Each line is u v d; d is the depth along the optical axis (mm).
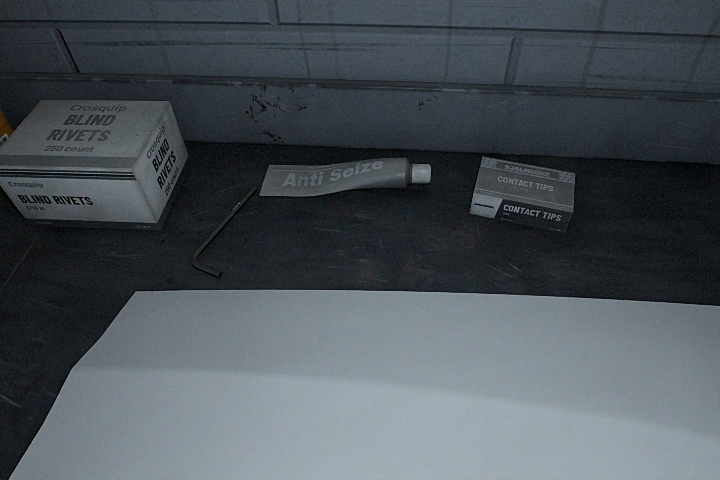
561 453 245
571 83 435
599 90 430
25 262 407
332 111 464
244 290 365
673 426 247
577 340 302
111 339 336
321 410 269
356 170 447
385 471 243
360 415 265
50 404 326
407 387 273
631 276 384
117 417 282
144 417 280
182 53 449
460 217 430
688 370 281
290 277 391
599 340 302
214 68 458
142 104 432
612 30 397
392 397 270
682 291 374
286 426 265
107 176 383
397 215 433
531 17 396
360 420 263
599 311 324
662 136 450
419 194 450
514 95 434
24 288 390
